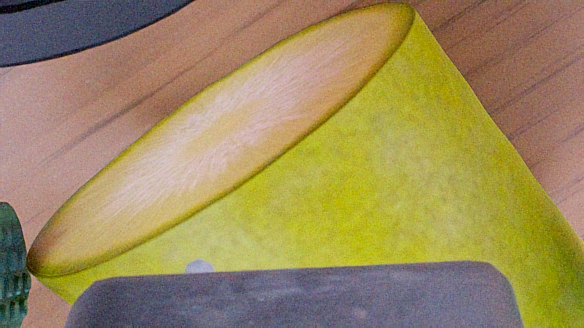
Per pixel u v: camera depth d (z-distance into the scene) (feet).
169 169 0.548
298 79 0.560
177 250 0.476
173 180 0.528
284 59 0.610
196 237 0.474
